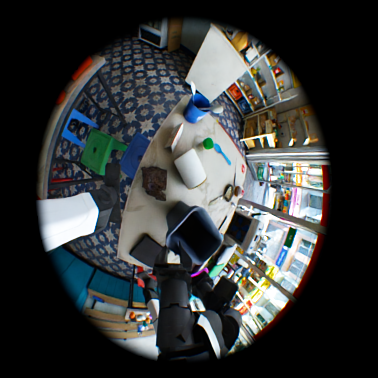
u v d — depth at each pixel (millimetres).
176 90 833
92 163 332
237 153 427
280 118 676
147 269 1082
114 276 790
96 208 92
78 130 364
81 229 56
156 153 268
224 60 293
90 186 606
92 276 474
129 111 674
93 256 629
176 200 320
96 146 327
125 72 430
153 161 269
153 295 217
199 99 218
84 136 442
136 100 668
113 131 648
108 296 402
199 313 61
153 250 294
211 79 594
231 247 1019
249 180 1833
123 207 854
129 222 261
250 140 1266
